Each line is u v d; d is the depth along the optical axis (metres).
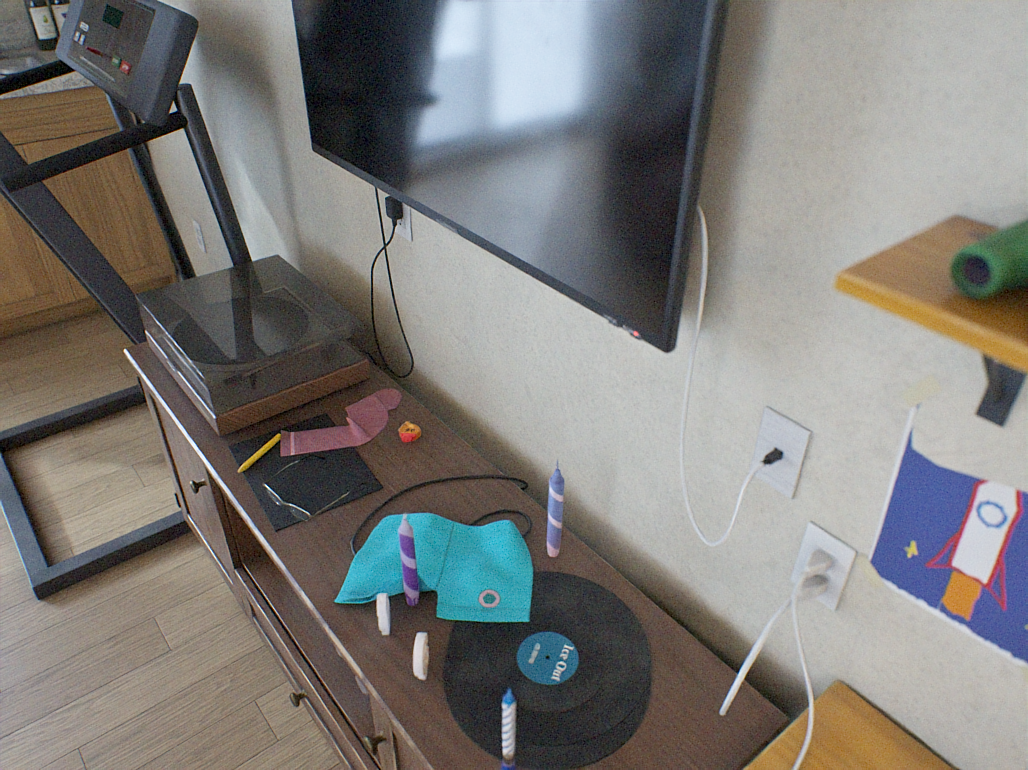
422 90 1.205
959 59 0.704
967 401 0.810
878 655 1.027
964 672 0.931
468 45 1.077
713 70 0.797
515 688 1.108
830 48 0.792
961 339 0.588
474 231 1.230
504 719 0.918
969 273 0.607
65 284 3.010
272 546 1.330
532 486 1.589
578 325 1.280
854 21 0.764
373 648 1.167
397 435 1.580
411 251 1.639
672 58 0.819
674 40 0.809
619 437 1.301
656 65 0.838
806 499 1.029
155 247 3.161
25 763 1.653
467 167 1.183
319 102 1.493
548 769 1.017
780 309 0.954
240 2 1.868
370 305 1.899
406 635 1.186
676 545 1.283
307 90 1.515
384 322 1.870
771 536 1.104
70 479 2.375
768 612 1.165
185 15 1.609
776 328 0.969
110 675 1.827
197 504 1.910
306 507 1.404
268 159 2.081
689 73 0.809
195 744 1.692
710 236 0.999
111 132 2.871
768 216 0.920
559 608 1.226
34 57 2.900
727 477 1.132
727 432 1.099
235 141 2.228
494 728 1.060
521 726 1.063
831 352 0.918
